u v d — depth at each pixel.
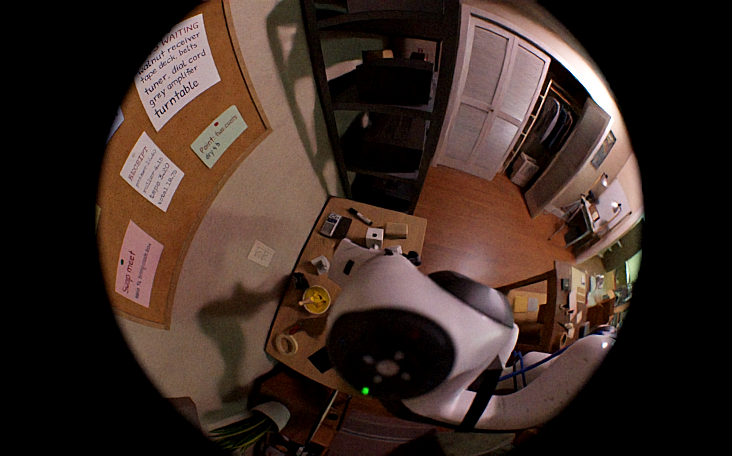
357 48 0.543
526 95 0.728
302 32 0.238
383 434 0.503
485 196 1.779
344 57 0.500
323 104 0.541
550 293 0.471
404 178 0.764
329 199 0.874
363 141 0.715
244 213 0.362
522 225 1.527
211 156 0.208
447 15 0.130
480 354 0.065
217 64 0.106
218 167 0.238
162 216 0.118
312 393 0.421
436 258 1.448
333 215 0.763
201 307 0.214
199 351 0.154
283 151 0.445
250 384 0.319
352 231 0.737
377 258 0.180
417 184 0.764
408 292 0.074
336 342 0.066
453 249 1.477
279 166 0.451
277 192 0.478
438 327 0.056
